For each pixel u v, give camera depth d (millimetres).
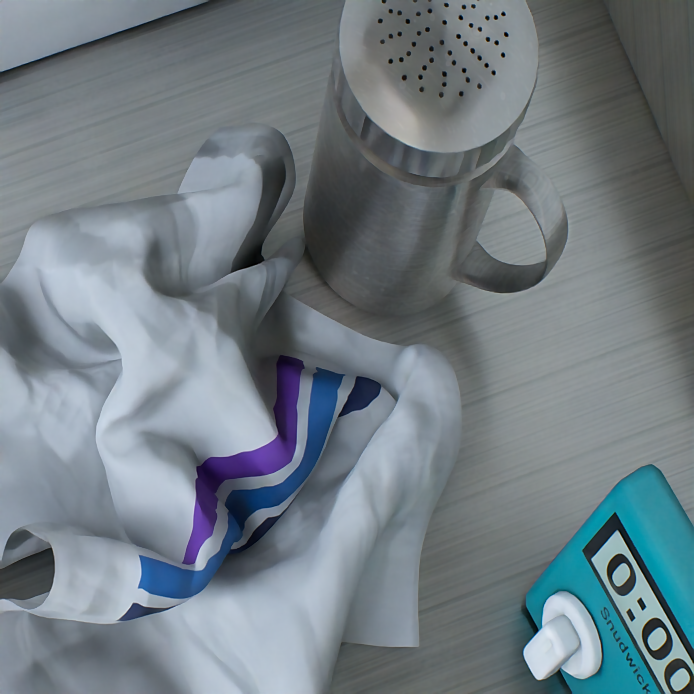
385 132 527
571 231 628
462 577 582
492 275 594
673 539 502
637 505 506
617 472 595
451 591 580
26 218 633
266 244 628
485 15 530
